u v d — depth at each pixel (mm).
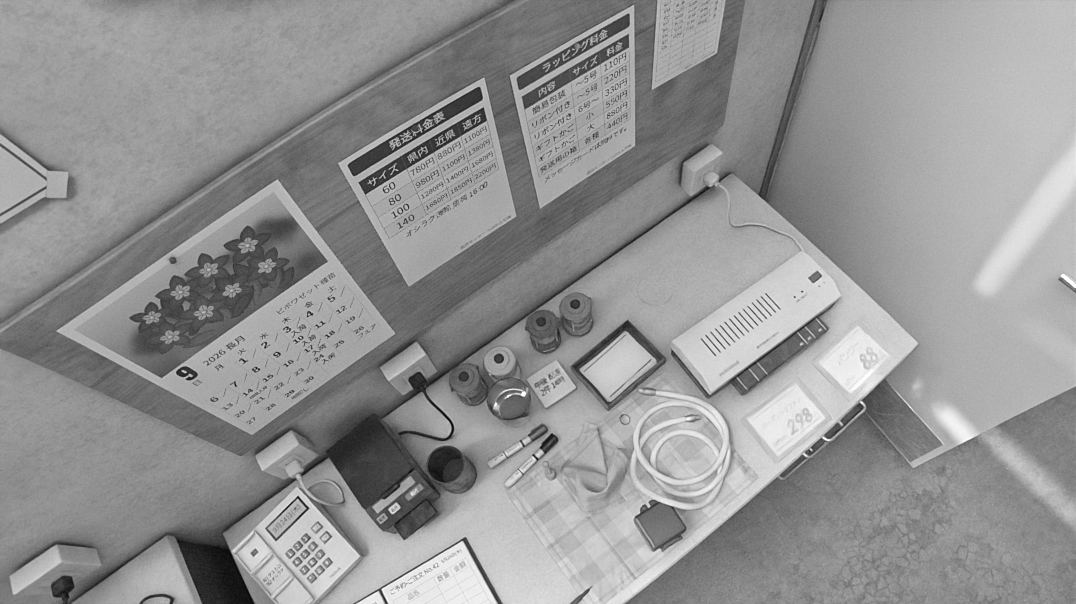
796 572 1672
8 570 854
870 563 1655
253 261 721
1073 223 913
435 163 798
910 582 1617
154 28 477
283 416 1002
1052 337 1063
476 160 843
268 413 968
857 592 1626
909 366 1515
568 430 1197
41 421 696
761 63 1145
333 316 897
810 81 1276
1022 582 1578
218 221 646
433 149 777
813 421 1147
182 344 740
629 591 1055
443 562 1100
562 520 1121
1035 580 1576
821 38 1175
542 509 1134
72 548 892
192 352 762
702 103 1094
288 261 759
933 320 1342
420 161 778
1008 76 878
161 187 588
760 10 1009
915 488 1728
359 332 967
